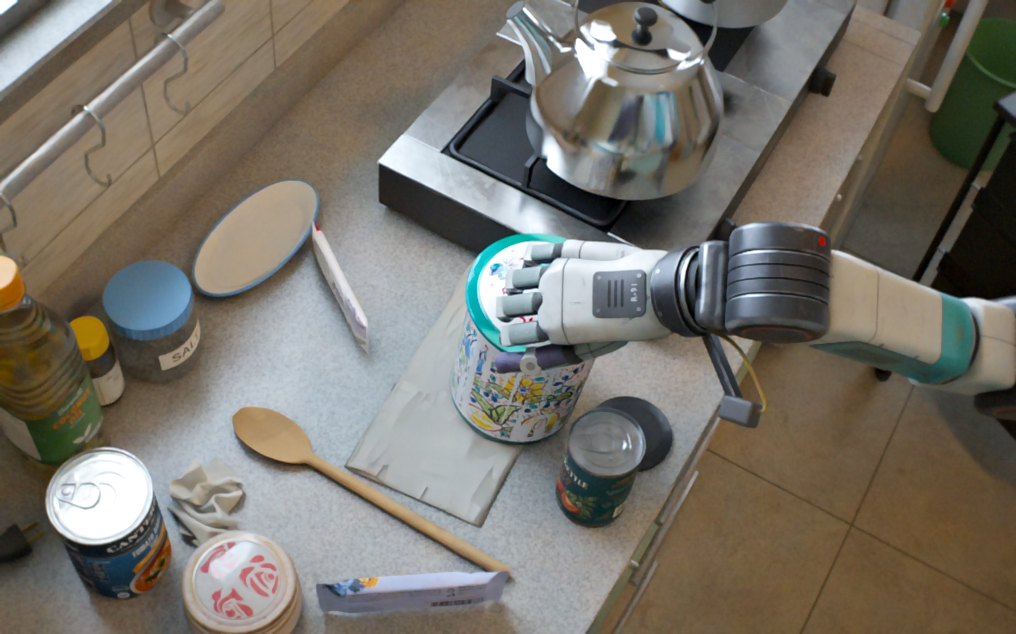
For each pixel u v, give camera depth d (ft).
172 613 3.381
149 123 3.891
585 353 2.985
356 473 3.690
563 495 3.575
